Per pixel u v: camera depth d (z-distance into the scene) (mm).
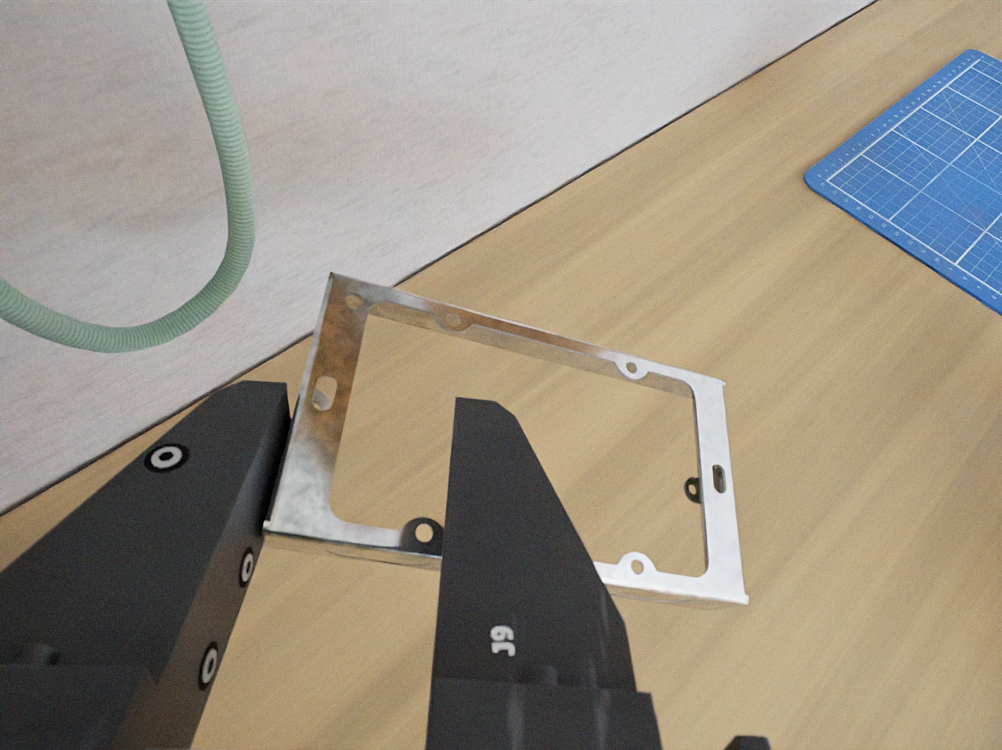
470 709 90
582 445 310
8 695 84
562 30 306
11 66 162
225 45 196
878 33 570
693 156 444
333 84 234
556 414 318
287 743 230
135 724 88
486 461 136
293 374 313
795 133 473
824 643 272
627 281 373
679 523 294
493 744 86
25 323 152
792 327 368
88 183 196
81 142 186
